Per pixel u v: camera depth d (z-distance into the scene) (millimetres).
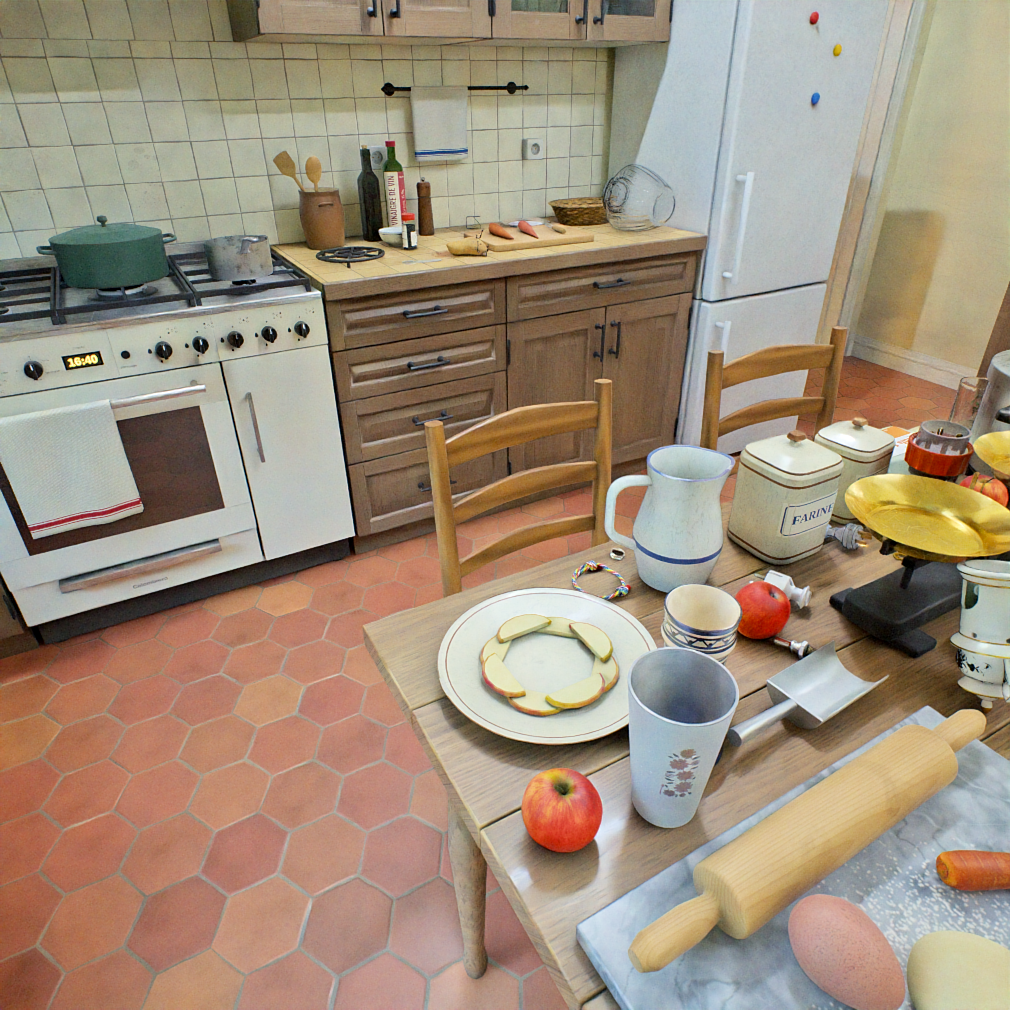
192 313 1697
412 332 2016
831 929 473
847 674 781
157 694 1803
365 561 2303
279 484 2009
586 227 2501
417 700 757
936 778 595
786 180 2349
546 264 2093
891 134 3388
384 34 1869
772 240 2440
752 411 1500
